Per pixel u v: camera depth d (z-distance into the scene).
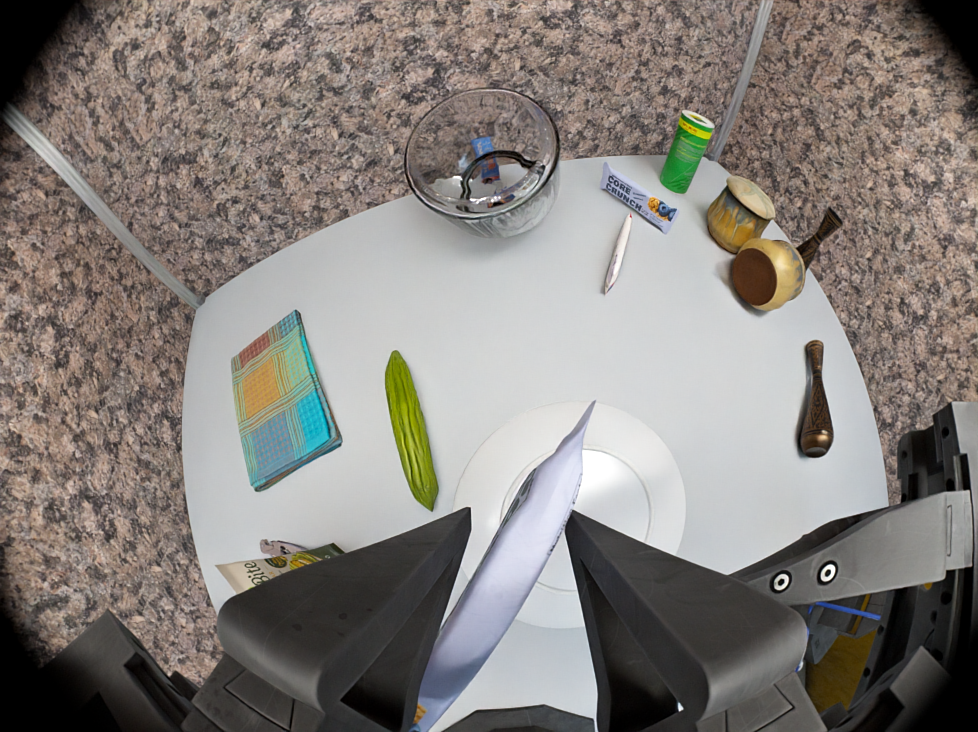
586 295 0.403
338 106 0.299
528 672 0.222
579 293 0.404
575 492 0.077
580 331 0.382
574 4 0.213
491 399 0.354
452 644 0.057
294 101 0.254
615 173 0.439
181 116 0.141
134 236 0.222
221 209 0.334
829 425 0.242
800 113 0.232
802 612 0.142
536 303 0.400
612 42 0.285
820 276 0.399
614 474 0.295
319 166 0.378
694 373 0.353
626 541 0.060
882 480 0.216
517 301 0.403
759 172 0.454
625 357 0.366
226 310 0.440
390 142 0.396
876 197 0.156
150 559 0.147
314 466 0.328
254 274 0.467
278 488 0.316
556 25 0.255
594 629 0.051
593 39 0.281
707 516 0.282
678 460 0.313
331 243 0.473
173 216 0.269
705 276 0.412
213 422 0.352
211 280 0.440
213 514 0.292
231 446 0.337
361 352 0.385
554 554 0.266
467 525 0.086
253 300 0.440
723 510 0.281
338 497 0.313
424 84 0.320
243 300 0.444
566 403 0.341
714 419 0.327
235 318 0.429
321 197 0.433
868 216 0.198
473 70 0.318
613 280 0.376
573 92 0.388
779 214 0.456
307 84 0.240
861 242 0.243
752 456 0.302
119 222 0.170
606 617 0.052
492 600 0.063
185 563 0.219
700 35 0.232
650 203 0.420
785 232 0.461
